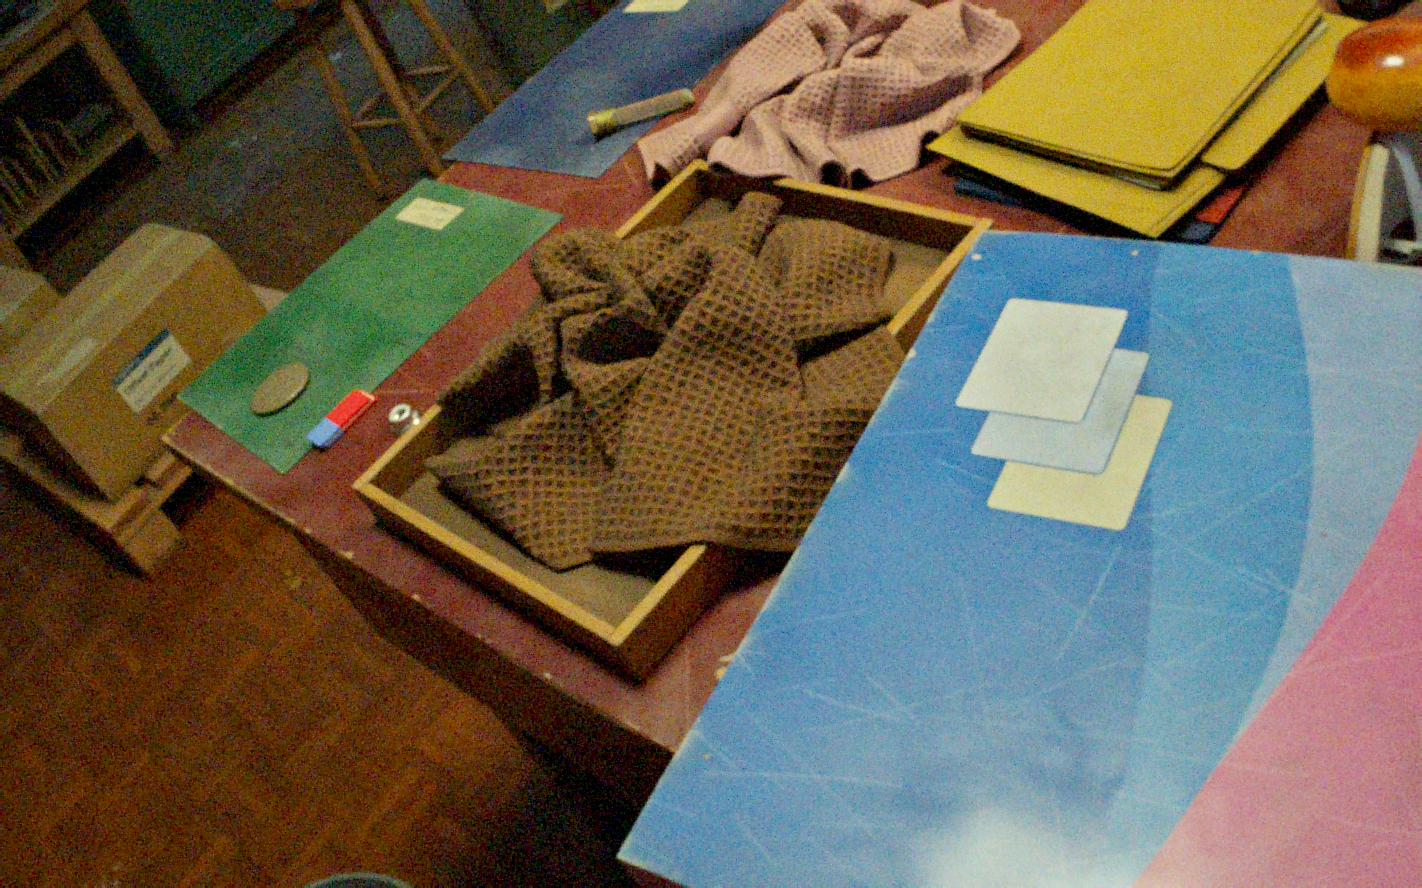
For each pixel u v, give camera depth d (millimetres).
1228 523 420
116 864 1765
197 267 2201
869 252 837
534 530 768
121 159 3932
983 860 369
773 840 399
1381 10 870
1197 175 786
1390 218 703
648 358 798
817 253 822
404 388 959
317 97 3598
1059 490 457
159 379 2195
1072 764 381
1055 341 510
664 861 407
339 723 1819
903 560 460
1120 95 855
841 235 840
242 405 1026
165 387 2209
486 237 1070
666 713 666
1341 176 769
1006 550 447
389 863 1611
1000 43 987
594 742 938
